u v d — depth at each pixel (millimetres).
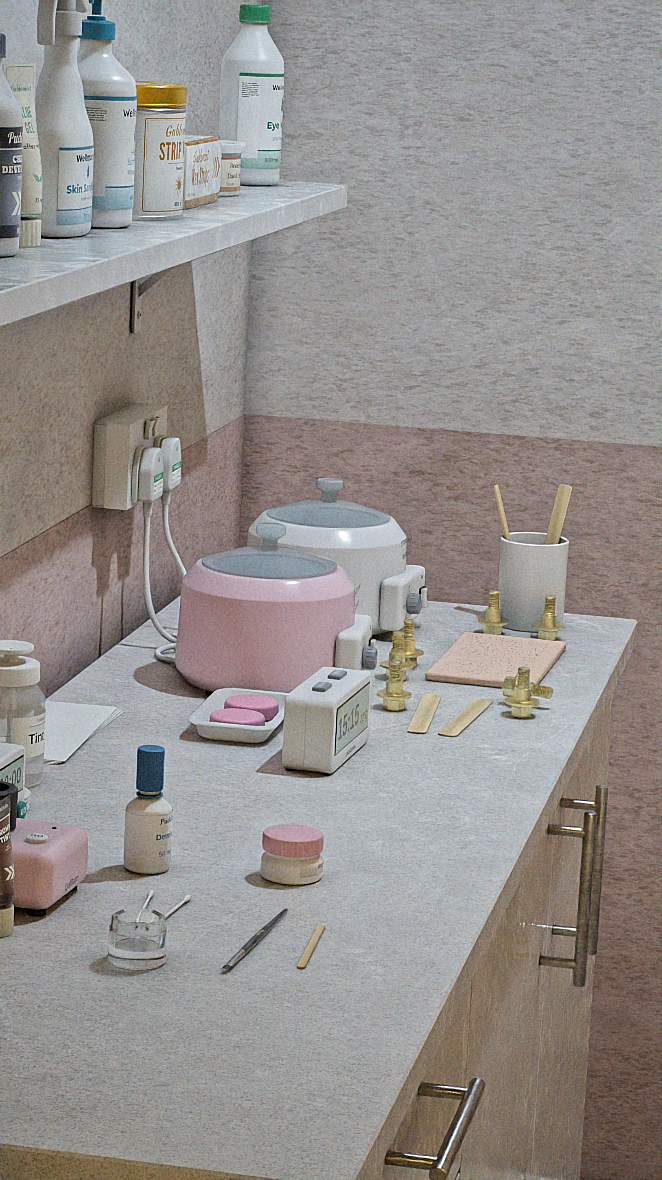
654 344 3468
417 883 2270
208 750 2623
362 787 2529
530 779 2580
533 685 2828
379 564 3068
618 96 3421
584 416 3501
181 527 3322
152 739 2651
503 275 3488
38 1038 1907
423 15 3448
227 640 2789
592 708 2847
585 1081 3341
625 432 3495
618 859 3598
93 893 2207
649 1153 3663
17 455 2692
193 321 3295
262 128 3060
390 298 3522
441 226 3492
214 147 2821
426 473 3553
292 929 2147
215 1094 1827
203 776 2538
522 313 3493
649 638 3536
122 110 2490
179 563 3061
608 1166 3677
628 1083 3651
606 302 3470
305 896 2225
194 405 3335
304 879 2250
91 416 2922
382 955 2100
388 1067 1886
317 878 2259
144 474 2947
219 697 2750
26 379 2698
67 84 2395
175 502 3285
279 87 3065
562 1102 3099
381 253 3513
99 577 3001
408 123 3477
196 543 3399
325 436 3570
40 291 2099
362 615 2894
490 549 3555
